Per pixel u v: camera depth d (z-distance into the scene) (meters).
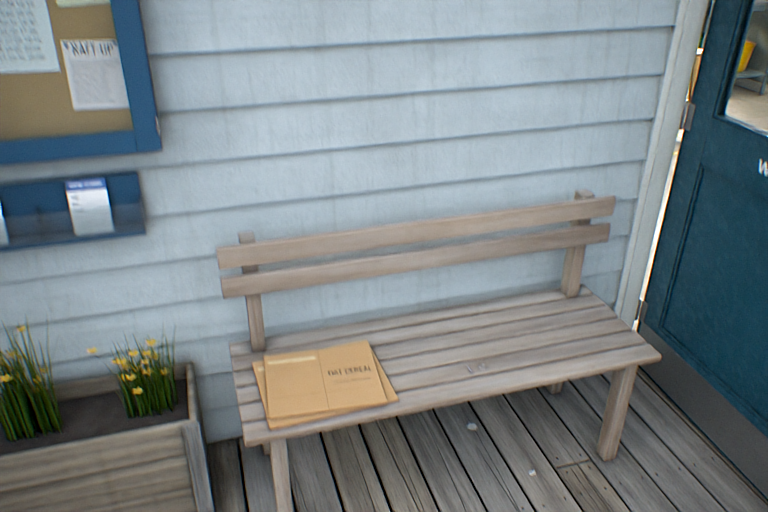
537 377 1.965
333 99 1.895
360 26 1.810
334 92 1.874
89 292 1.950
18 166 1.723
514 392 2.582
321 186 2.002
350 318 2.278
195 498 2.016
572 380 2.648
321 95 1.867
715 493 2.152
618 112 2.188
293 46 1.780
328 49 1.823
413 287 2.287
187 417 1.980
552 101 2.102
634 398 2.554
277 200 1.979
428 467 2.245
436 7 1.851
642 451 2.313
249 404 1.856
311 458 2.277
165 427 1.876
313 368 1.969
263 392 1.887
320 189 2.005
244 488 2.434
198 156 1.847
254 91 1.809
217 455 2.288
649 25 2.066
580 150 2.219
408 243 2.020
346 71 1.861
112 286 1.963
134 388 1.969
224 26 1.711
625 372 2.075
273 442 1.784
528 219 2.109
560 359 2.048
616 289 2.579
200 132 1.823
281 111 1.866
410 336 2.143
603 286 2.554
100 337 2.028
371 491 2.154
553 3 1.946
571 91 2.107
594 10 1.992
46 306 1.929
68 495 1.884
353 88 1.886
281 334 2.224
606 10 2.004
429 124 2.010
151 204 1.875
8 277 1.852
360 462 2.263
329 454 2.295
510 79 2.015
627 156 2.284
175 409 2.010
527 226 2.121
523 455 2.293
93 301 1.964
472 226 2.058
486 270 2.348
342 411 1.820
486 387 1.924
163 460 1.925
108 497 1.930
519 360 2.035
